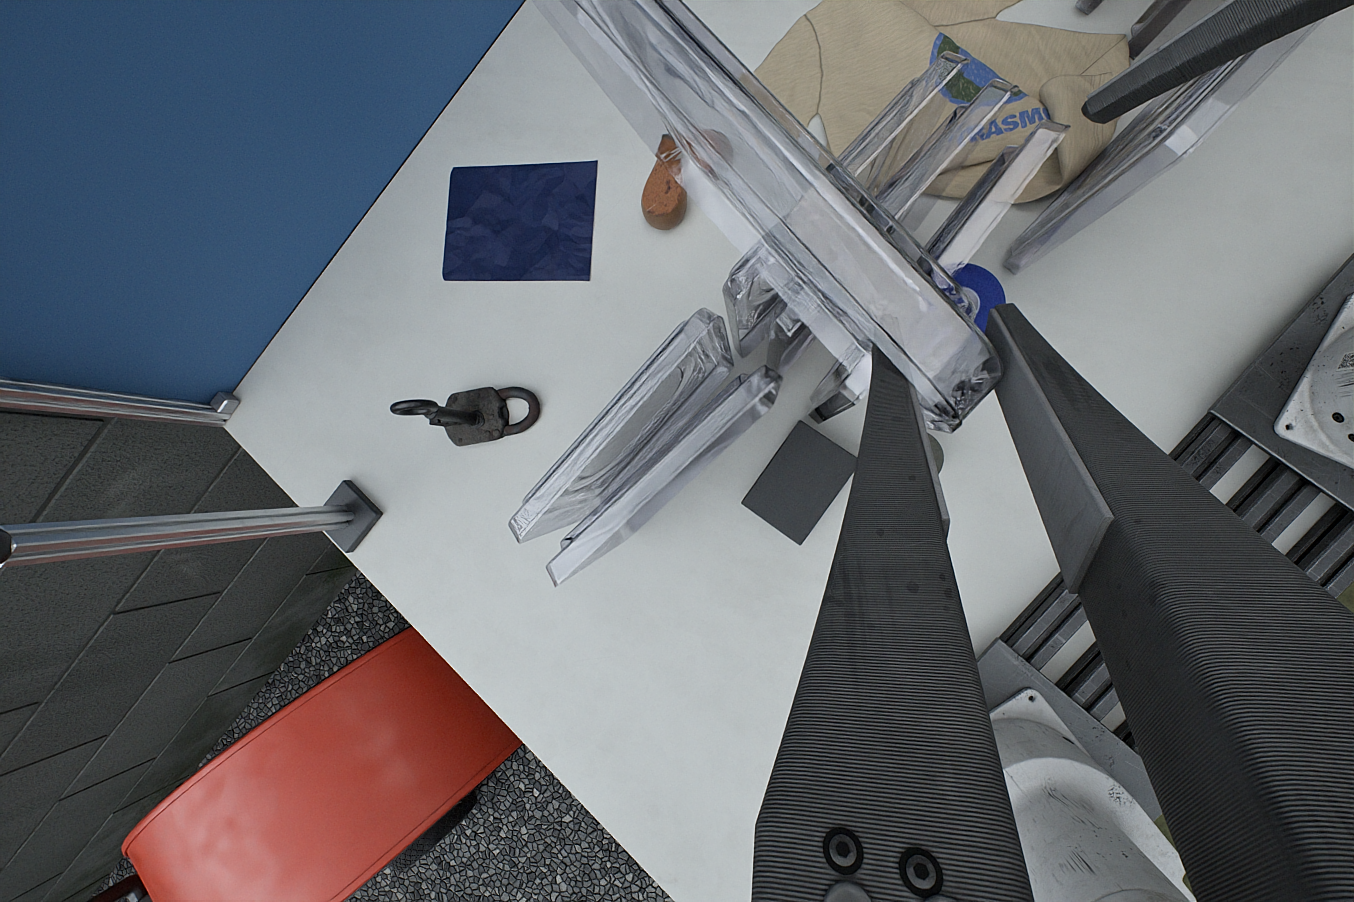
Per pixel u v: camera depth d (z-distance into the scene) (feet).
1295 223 1.592
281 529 1.783
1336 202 1.576
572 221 1.990
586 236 1.977
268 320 2.134
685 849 1.813
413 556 2.042
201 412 2.099
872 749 0.184
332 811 2.224
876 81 1.805
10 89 1.251
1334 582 1.450
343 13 1.651
